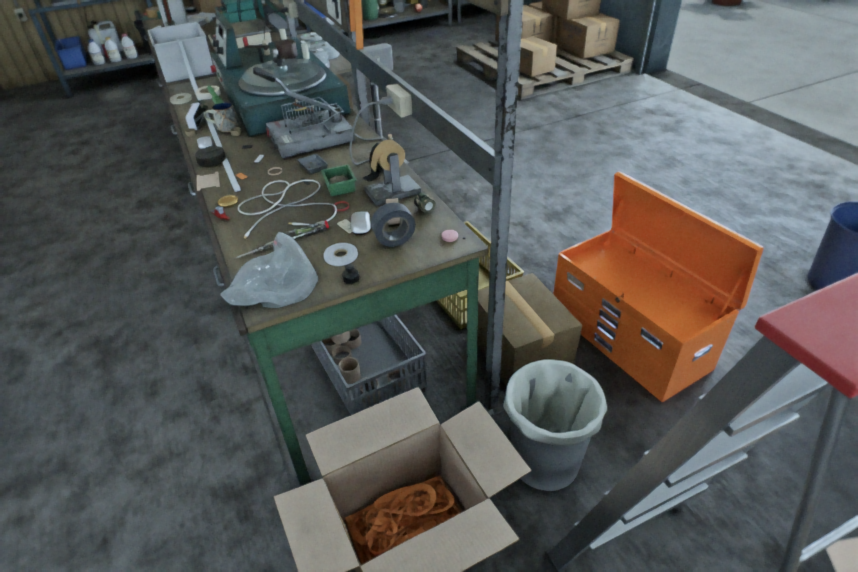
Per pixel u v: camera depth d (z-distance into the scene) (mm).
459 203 3388
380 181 2032
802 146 3704
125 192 3701
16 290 2961
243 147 2297
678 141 3846
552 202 3343
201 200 1995
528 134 4044
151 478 2064
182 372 2456
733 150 3711
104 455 2150
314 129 2257
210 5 3902
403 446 1798
